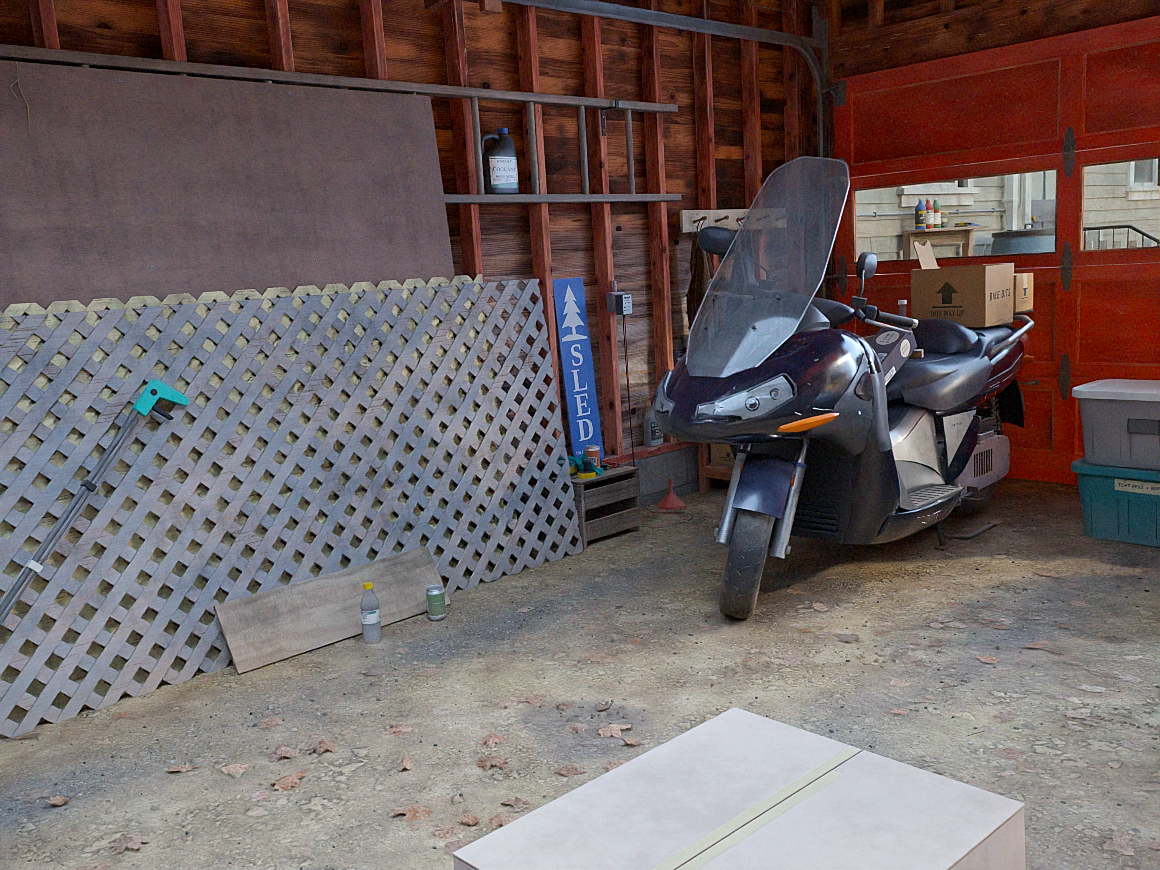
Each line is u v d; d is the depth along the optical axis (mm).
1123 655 3242
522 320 4579
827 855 1617
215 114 3685
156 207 3541
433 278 4283
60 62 3373
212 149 3676
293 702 3271
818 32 5933
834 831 1681
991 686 3079
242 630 3575
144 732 3117
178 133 3596
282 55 3940
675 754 1966
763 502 3493
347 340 3983
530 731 2950
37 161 3298
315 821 2542
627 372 5234
